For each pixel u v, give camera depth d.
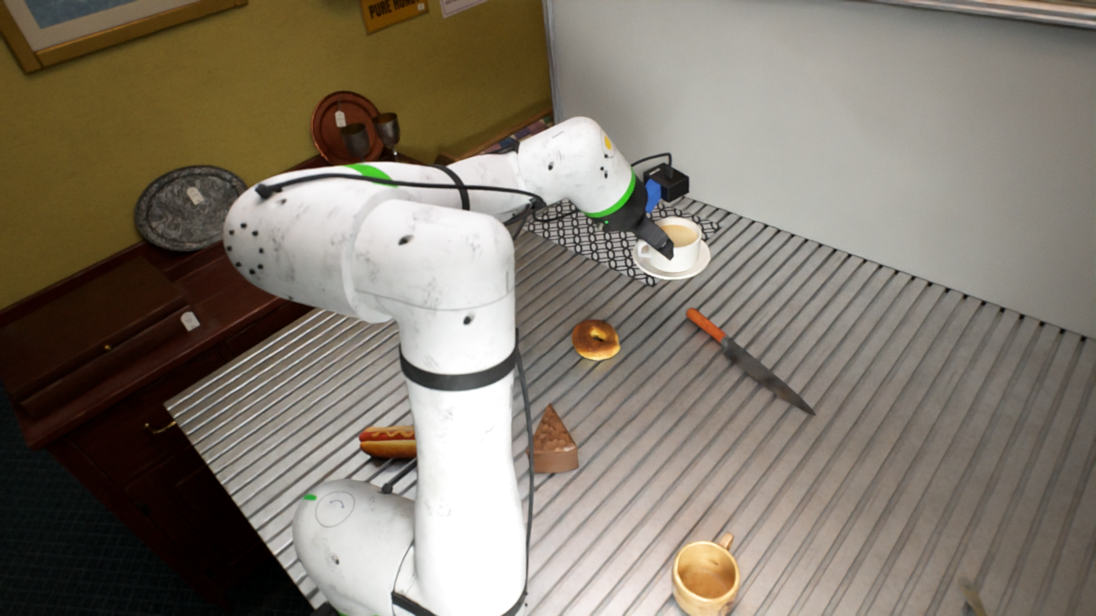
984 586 0.821
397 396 1.215
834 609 0.826
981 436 0.994
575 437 1.091
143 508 1.460
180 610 1.840
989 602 0.805
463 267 0.478
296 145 1.823
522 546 0.659
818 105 1.248
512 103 2.372
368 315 0.548
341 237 0.504
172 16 1.447
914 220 1.235
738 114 1.388
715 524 0.938
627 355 1.235
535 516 0.995
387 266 0.496
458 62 2.116
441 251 0.478
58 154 1.413
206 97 1.593
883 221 1.283
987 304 1.212
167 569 1.948
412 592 0.678
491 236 0.487
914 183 1.196
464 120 2.239
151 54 1.466
